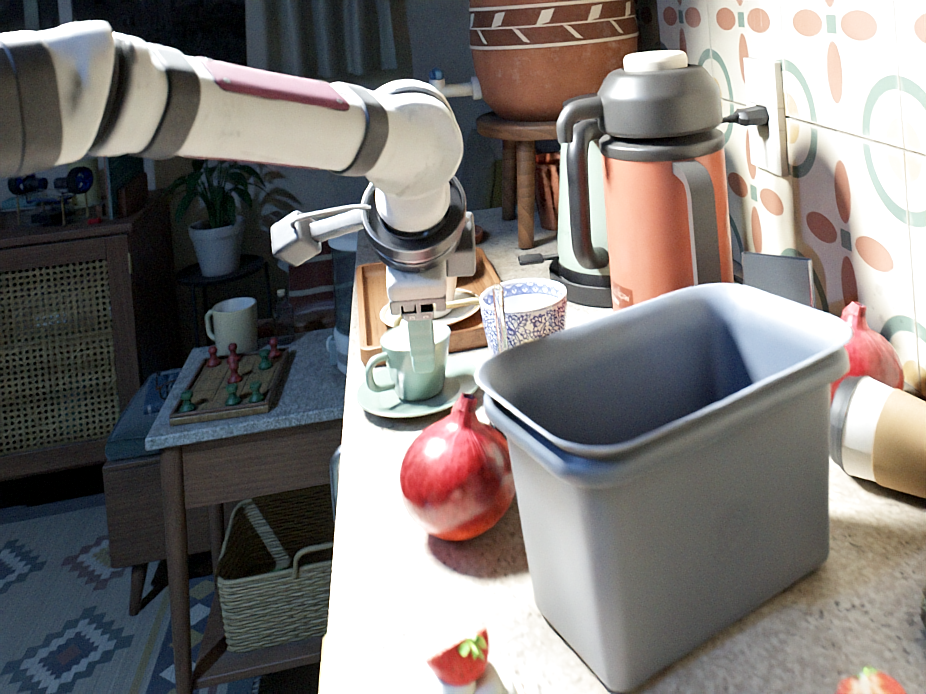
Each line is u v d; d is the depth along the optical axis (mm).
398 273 566
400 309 580
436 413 732
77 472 2370
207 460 1373
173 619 1353
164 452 1349
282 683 1572
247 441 1386
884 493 574
